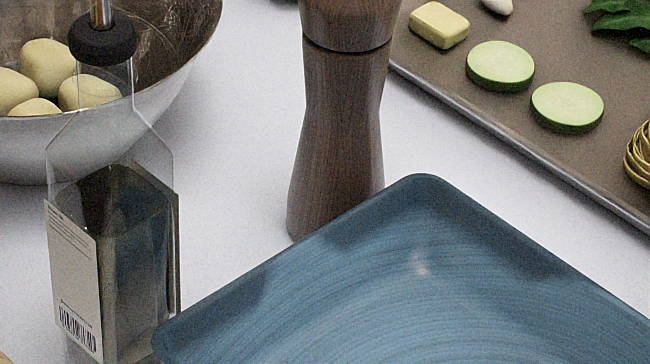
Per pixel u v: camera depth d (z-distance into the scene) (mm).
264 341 854
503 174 988
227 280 910
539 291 864
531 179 986
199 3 981
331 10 818
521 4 1119
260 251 928
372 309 889
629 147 1008
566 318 855
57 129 885
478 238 885
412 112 1030
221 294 824
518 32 1095
